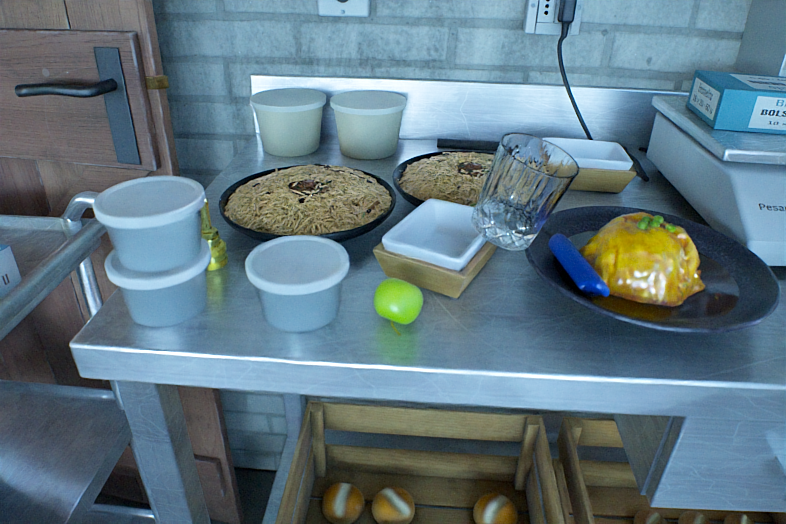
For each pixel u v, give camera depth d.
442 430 1.120
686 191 0.724
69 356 1.125
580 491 0.944
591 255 0.546
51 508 0.774
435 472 1.184
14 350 1.157
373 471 1.196
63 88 0.733
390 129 0.852
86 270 0.810
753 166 0.638
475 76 0.920
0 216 0.796
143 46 0.766
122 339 0.479
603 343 0.487
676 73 0.895
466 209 0.608
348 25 0.894
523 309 0.530
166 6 0.898
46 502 0.782
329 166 0.730
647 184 0.806
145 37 0.759
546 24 0.839
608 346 0.483
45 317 1.083
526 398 0.464
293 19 0.898
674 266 0.501
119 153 0.834
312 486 1.157
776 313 0.529
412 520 1.099
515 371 0.454
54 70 0.792
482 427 1.109
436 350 0.475
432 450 1.262
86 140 0.840
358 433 1.302
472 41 0.893
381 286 0.492
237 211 0.640
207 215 0.559
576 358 0.469
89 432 0.899
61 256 0.607
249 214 0.630
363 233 0.616
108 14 0.753
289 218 0.608
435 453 1.156
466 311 0.525
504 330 0.501
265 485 1.405
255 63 0.936
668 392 0.451
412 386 0.467
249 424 1.366
